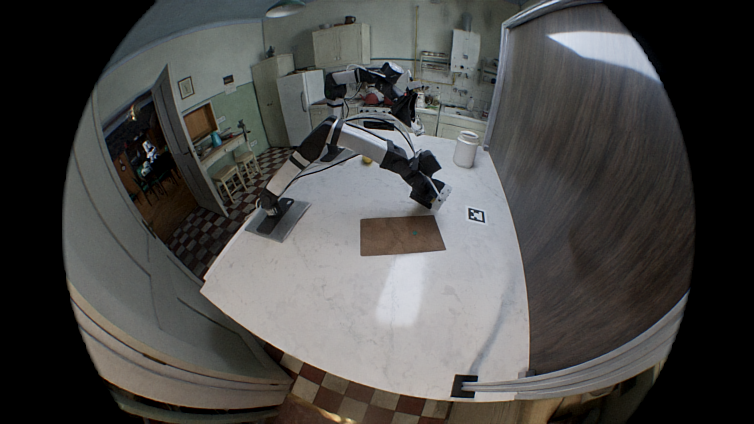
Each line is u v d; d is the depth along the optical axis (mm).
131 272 258
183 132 1148
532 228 530
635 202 117
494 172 966
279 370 932
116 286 144
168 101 886
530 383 138
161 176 2374
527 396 231
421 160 540
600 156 212
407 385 342
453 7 1287
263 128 3188
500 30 1303
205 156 1749
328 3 1543
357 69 581
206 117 2013
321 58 2118
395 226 681
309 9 1632
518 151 688
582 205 288
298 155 501
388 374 363
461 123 2105
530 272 489
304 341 413
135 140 2263
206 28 924
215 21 938
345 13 1682
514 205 701
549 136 433
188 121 1714
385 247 619
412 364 378
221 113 2146
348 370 369
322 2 1526
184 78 1181
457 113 2371
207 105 1865
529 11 245
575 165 313
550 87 368
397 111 606
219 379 398
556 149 400
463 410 635
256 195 2355
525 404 291
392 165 536
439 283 528
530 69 471
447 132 2249
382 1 1453
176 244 1720
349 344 415
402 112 614
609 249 185
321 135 451
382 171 937
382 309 480
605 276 183
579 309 233
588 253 250
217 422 292
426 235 652
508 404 378
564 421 138
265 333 415
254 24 1666
